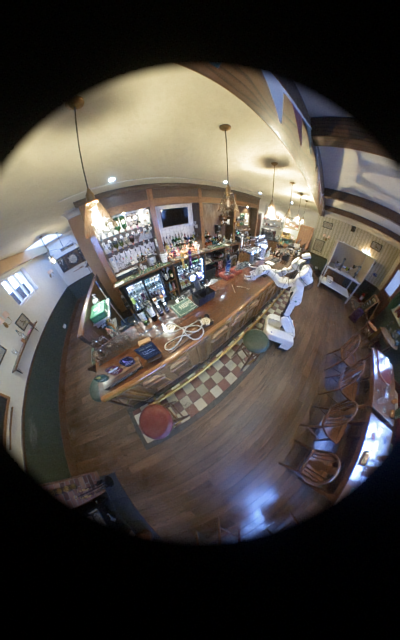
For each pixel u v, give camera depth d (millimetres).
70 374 1418
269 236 4575
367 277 1766
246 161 759
